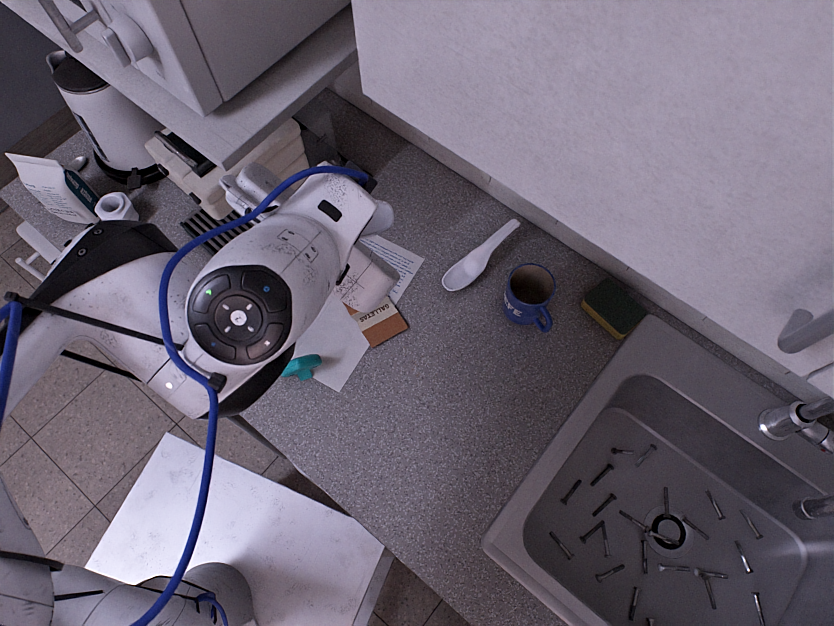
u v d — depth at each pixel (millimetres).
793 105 280
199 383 415
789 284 364
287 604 911
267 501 973
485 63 398
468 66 412
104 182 1117
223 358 378
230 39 584
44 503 1746
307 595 916
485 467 898
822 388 416
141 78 666
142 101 652
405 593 1645
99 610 572
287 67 672
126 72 670
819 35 250
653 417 1055
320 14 666
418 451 908
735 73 287
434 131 501
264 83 662
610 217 431
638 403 1055
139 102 657
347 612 906
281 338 378
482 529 862
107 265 401
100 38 656
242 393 438
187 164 828
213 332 375
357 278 568
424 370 962
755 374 958
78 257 396
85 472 1783
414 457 905
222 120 641
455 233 1069
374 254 622
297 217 473
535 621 813
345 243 493
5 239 2120
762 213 338
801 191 311
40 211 1091
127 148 1041
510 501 874
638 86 330
